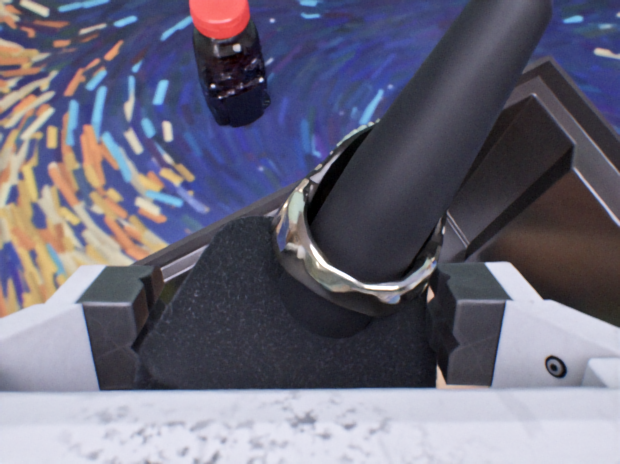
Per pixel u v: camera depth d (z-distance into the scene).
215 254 0.096
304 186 0.085
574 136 0.259
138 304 0.084
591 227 0.261
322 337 0.092
